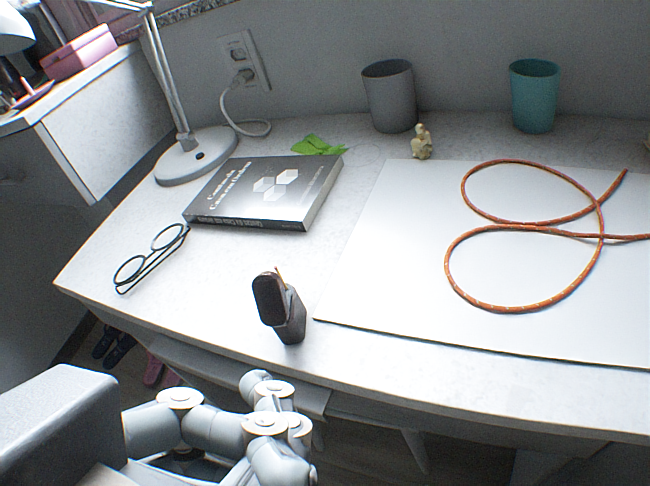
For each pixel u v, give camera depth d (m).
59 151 0.567
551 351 0.265
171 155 0.668
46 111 0.525
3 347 1.158
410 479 0.849
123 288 0.464
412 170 0.469
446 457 0.864
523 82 0.417
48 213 1.320
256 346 0.349
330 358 0.321
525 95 0.429
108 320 0.573
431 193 0.430
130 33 0.637
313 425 0.837
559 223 0.348
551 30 0.414
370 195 0.455
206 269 0.445
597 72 0.425
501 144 0.467
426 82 0.549
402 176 0.465
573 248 0.323
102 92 0.625
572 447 0.279
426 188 0.438
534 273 0.318
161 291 0.439
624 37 0.376
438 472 0.843
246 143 0.655
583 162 0.404
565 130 0.455
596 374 0.242
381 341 0.319
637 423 0.206
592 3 0.366
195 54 0.658
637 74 0.399
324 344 0.332
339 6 0.505
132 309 0.430
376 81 0.491
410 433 0.690
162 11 0.616
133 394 1.240
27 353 1.251
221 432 0.096
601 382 0.236
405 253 0.377
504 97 0.516
